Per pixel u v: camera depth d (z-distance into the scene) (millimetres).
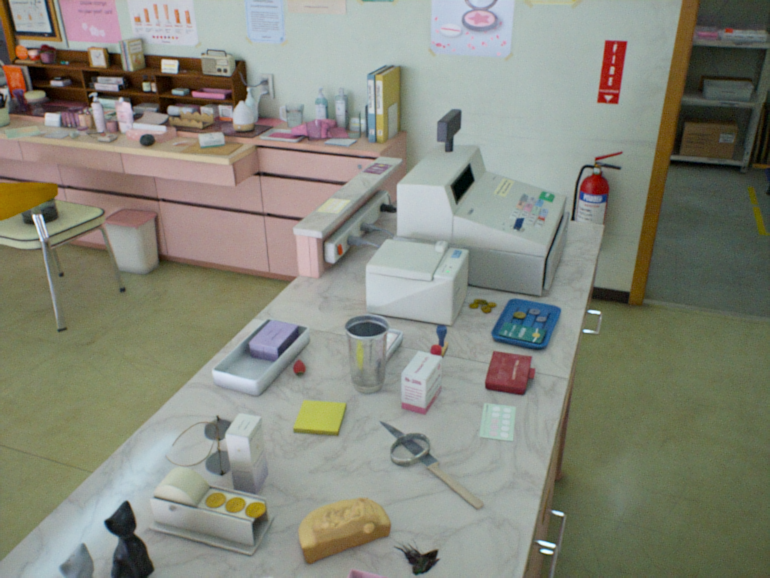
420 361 1192
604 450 2440
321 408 1184
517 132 3167
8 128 3552
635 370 2864
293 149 3258
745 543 2074
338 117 3332
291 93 3477
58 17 3759
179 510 940
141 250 3606
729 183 4820
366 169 1928
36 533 962
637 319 3223
